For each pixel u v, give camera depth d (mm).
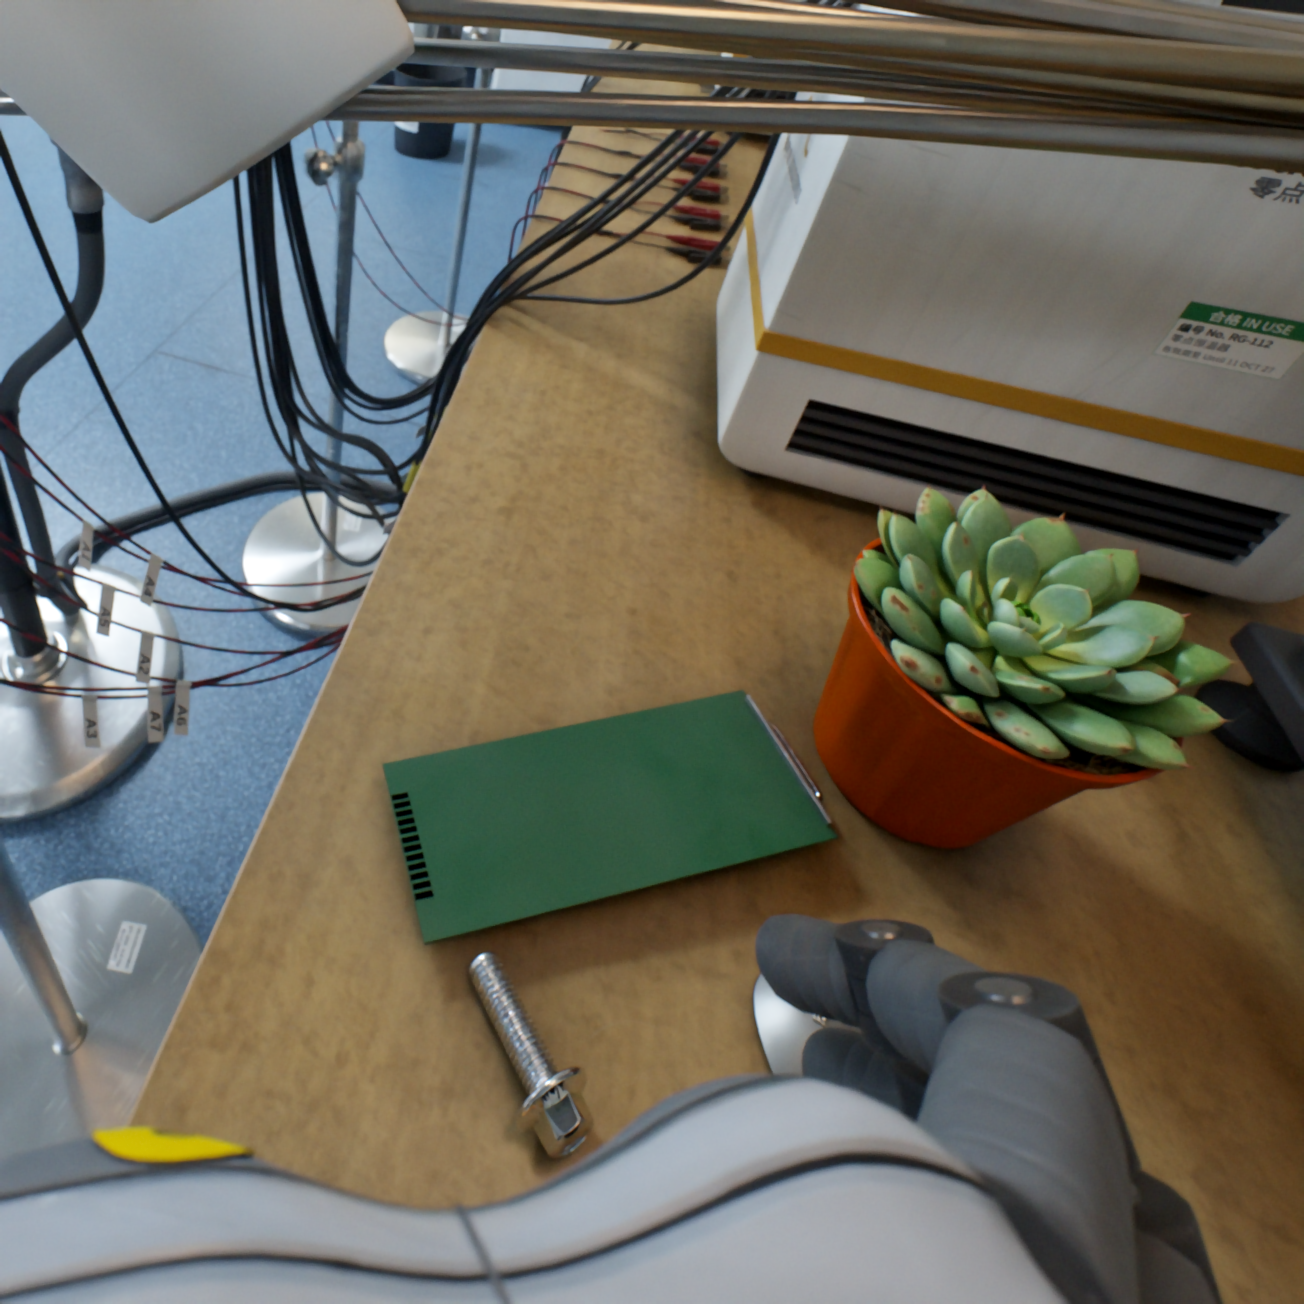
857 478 461
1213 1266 232
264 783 1072
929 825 310
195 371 1806
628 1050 265
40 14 137
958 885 312
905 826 318
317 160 916
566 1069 241
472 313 721
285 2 130
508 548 439
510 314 639
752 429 468
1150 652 280
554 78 3128
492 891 290
